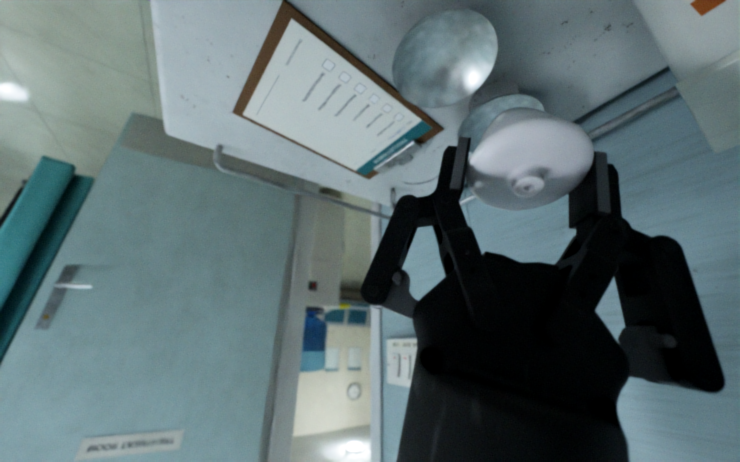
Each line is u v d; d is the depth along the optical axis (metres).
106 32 1.149
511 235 0.429
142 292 1.254
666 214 0.282
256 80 0.304
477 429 0.080
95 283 1.192
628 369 0.098
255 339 1.385
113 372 1.113
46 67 1.298
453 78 0.291
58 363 1.054
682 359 0.095
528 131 0.121
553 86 0.309
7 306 1.269
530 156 0.127
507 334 0.108
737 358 0.225
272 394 1.369
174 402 1.161
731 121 0.172
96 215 1.286
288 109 0.340
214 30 0.258
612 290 0.306
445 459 0.081
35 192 1.375
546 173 0.132
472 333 0.110
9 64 1.284
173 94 0.326
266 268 1.542
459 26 0.247
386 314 0.664
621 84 0.305
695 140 0.276
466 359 0.106
